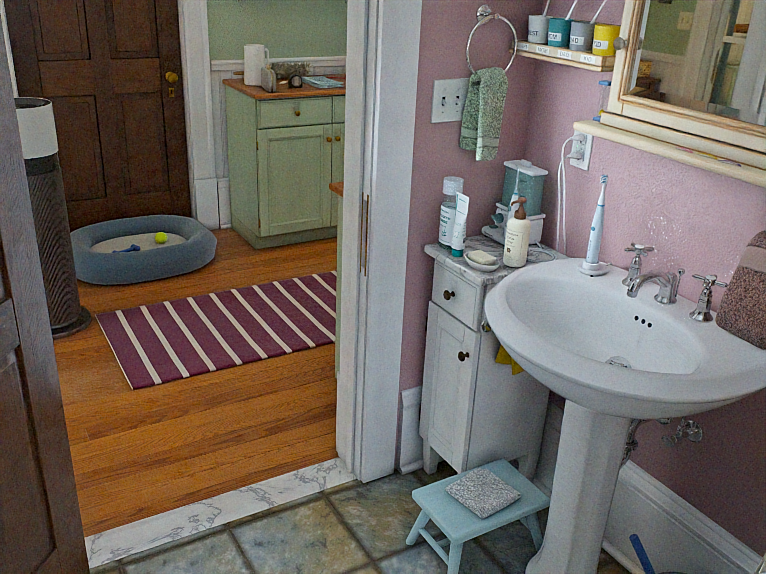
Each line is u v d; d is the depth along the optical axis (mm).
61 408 1755
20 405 1597
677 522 1946
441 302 2150
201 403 2776
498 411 2196
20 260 1541
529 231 1979
